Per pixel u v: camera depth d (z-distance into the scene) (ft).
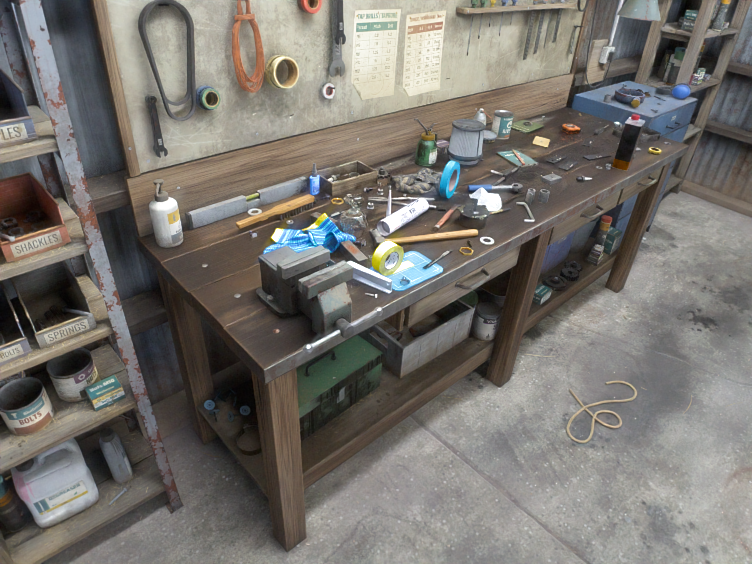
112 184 4.805
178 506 5.726
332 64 5.456
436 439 6.738
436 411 7.119
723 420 7.195
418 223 5.467
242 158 5.336
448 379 6.803
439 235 5.151
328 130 5.939
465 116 7.544
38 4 2.854
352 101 5.997
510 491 6.147
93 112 4.719
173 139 4.750
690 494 6.189
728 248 11.359
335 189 5.843
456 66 6.933
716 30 10.589
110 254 5.431
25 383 4.421
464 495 6.077
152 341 6.347
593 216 6.665
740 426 7.113
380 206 5.738
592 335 8.623
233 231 5.138
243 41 4.770
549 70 8.533
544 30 7.922
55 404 4.588
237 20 4.533
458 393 7.413
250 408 6.079
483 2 6.539
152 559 5.246
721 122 12.929
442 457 6.505
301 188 5.875
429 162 6.700
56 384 4.514
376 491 6.066
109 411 4.567
